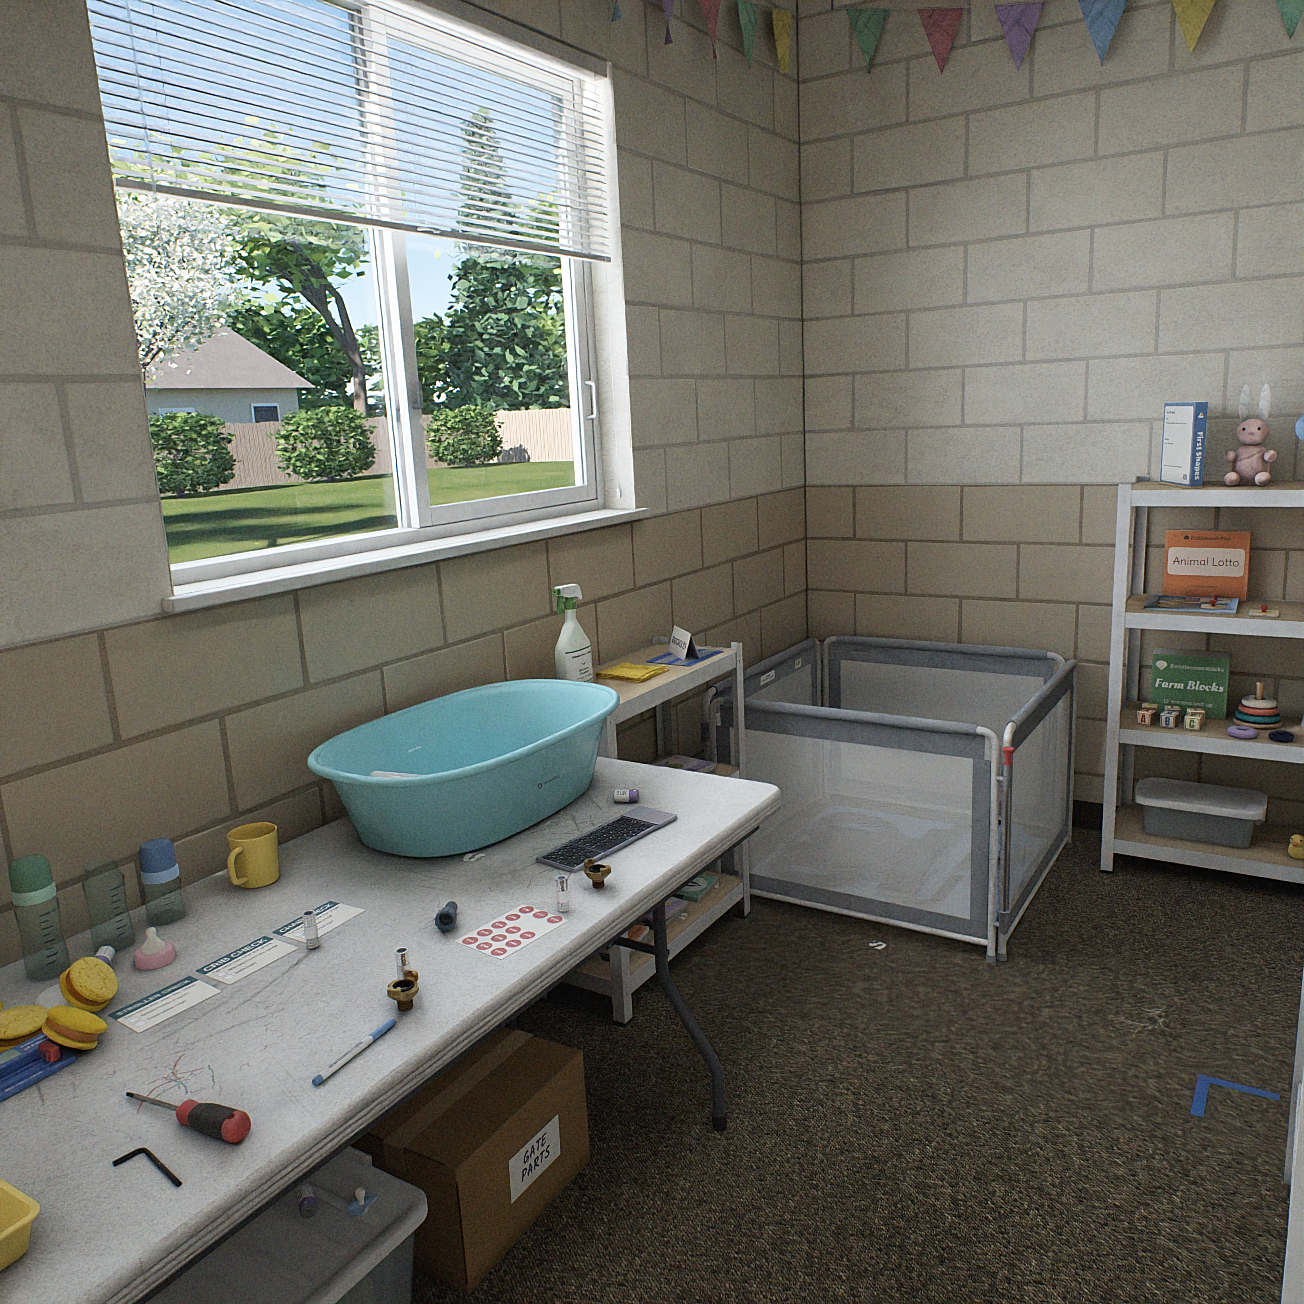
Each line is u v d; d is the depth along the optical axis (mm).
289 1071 1355
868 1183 2148
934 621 3967
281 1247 1635
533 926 1706
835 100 3756
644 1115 2388
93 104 1714
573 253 2830
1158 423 3432
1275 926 3077
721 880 3275
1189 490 3104
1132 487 3292
